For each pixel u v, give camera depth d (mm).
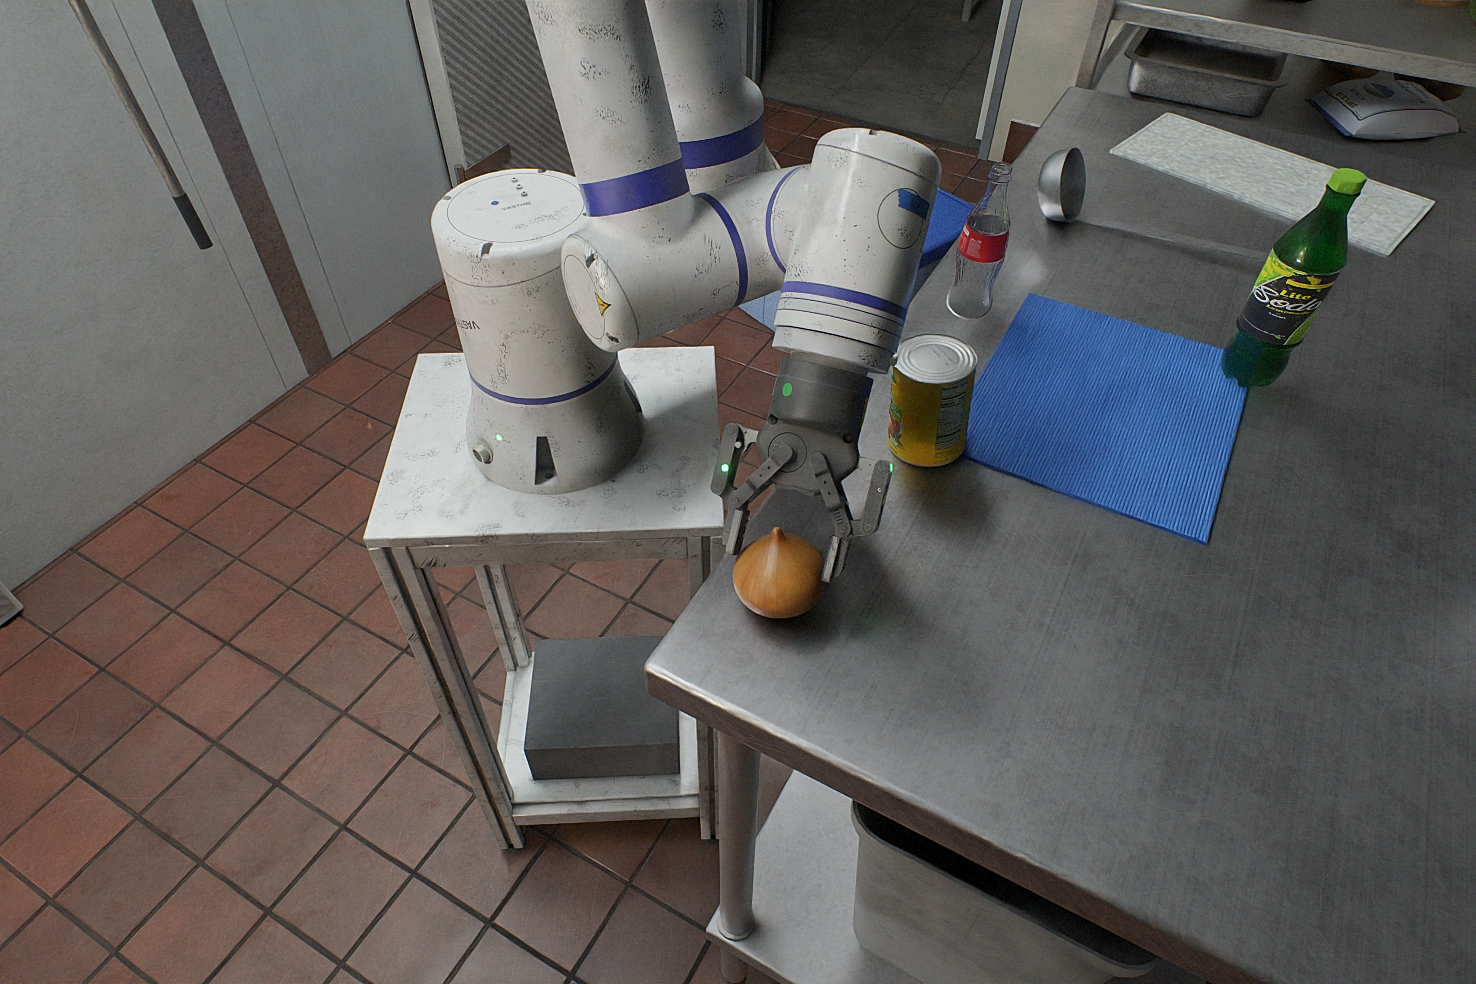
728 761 858
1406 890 613
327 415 2276
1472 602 778
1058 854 628
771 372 2403
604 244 709
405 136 2372
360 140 2253
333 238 2288
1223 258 1144
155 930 1441
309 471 2141
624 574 1936
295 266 2215
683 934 1442
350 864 1514
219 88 1895
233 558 1962
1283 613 769
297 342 2302
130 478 2038
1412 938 592
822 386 693
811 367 694
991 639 749
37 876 1497
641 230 713
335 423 2256
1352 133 1486
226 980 1392
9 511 1832
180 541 1991
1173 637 752
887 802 671
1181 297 1086
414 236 2525
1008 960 969
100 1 1650
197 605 1874
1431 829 642
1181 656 739
